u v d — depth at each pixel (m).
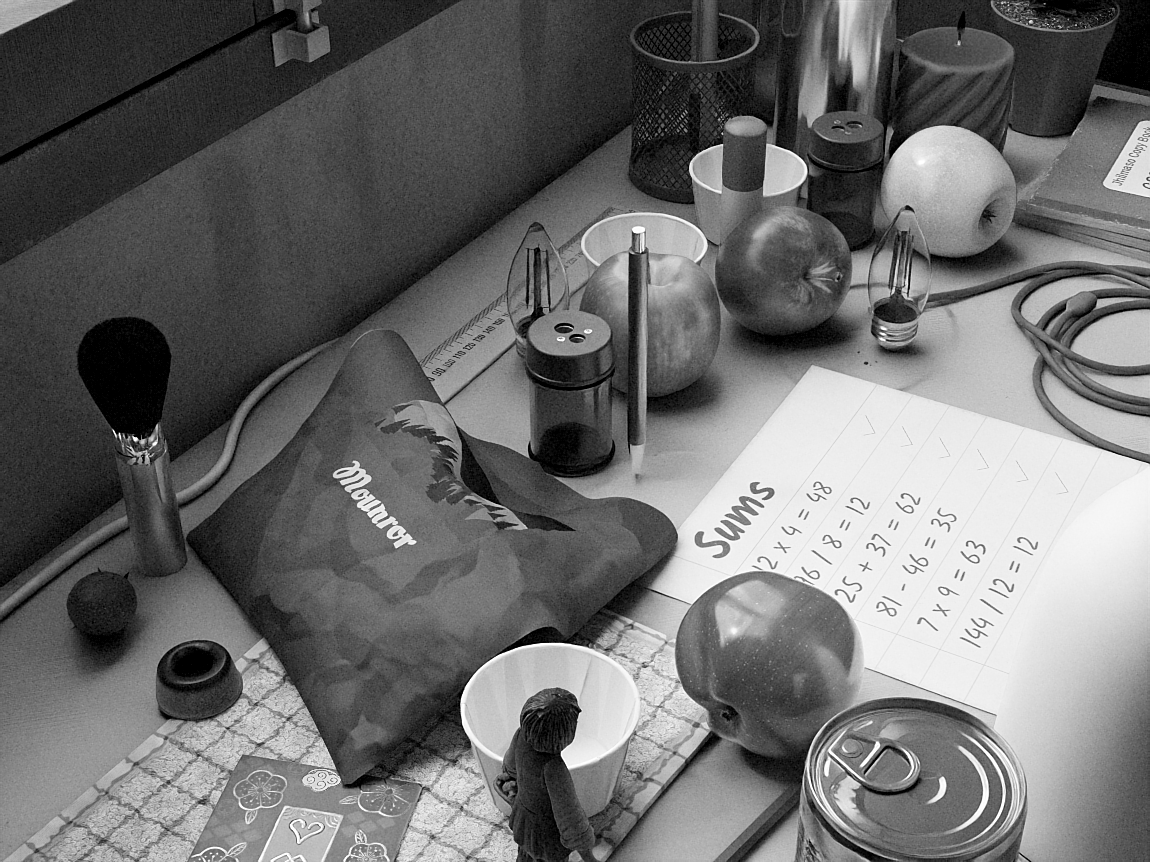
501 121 1.119
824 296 0.986
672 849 0.715
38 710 0.784
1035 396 0.968
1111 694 0.611
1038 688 0.638
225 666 0.773
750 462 0.923
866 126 1.070
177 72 0.848
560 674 0.751
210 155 0.898
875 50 1.090
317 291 1.011
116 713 0.782
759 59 1.267
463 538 0.774
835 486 0.906
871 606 0.831
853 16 1.071
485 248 1.106
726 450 0.932
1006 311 1.038
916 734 0.610
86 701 0.788
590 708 0.753
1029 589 0.840
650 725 0.765
